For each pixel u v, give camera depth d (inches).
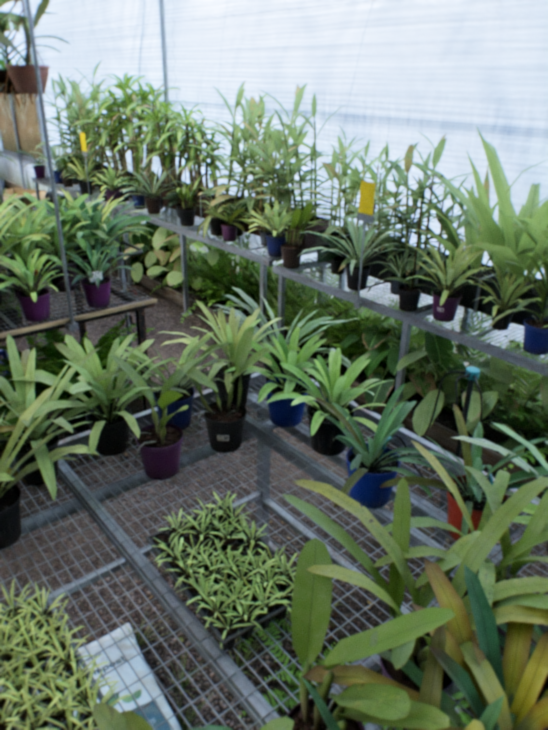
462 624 35.09
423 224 136.80
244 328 76.39
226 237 168.98
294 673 78.56
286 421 73.90
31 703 38.09
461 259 116.43
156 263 229.66
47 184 263.20
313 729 35.30
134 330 183.15
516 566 43.14
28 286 115.29
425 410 122.85
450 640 33.43
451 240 127.43
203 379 67.37
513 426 121.07
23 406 61.80
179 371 66.35
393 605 36.43
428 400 123.68
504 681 33.84
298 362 72.46
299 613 34.98
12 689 38.89
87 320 110.92
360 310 161.08
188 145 178.53
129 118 219.78
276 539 101.31
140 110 210.21
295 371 66.89
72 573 93.32
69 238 118.15
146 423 75.14
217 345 73.45
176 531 54.38
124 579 92.71
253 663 79.54
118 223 127.78
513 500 39.31
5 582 91.75
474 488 50.56
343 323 154.85
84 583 76.56
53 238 117.50
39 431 60.46
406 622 30.14
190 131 195.98
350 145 146.37
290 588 47.62
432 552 39.96
